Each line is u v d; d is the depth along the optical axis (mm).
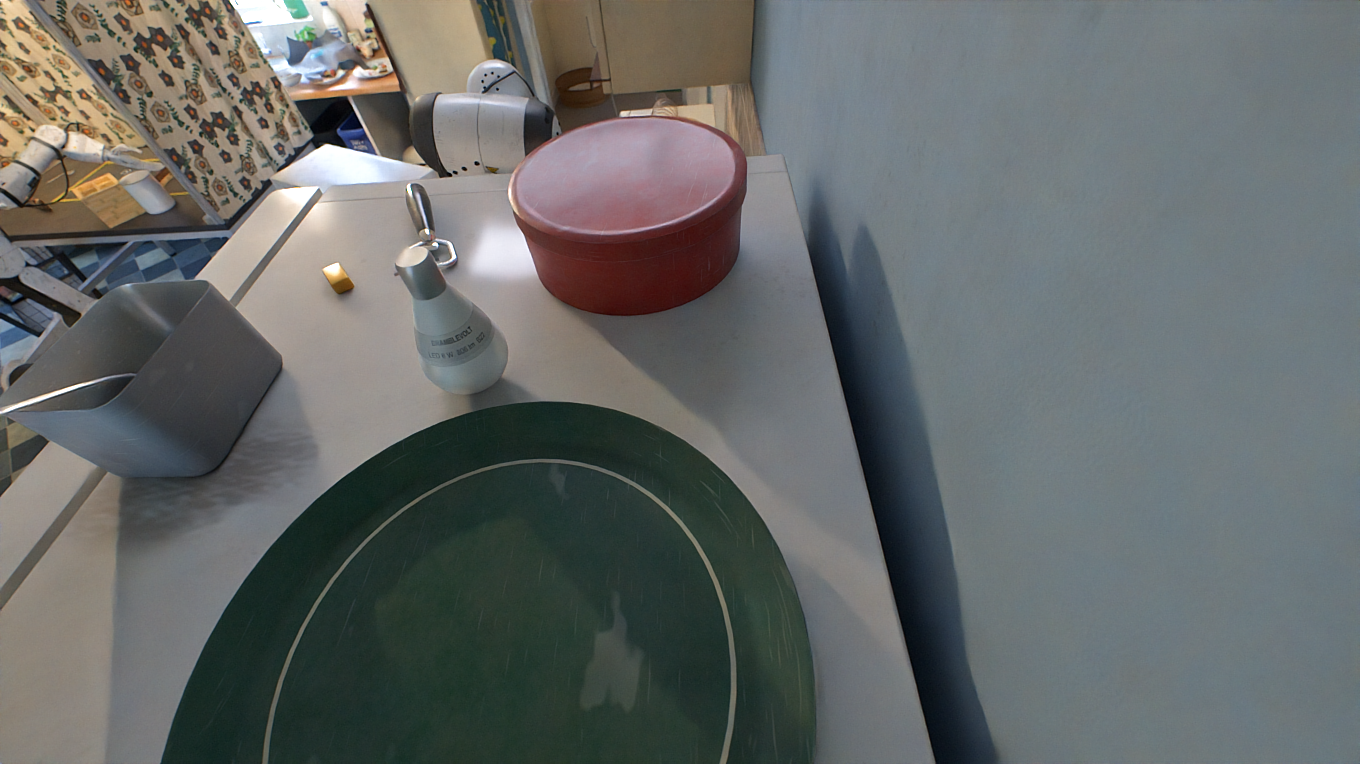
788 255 444
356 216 550
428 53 2622
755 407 349
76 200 2650
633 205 381
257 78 2531
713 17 990
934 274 280
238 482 349
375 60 2914
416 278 299
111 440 316
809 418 339
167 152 2104
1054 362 188
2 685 281
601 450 334
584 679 254
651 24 1003
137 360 379
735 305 412
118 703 270
